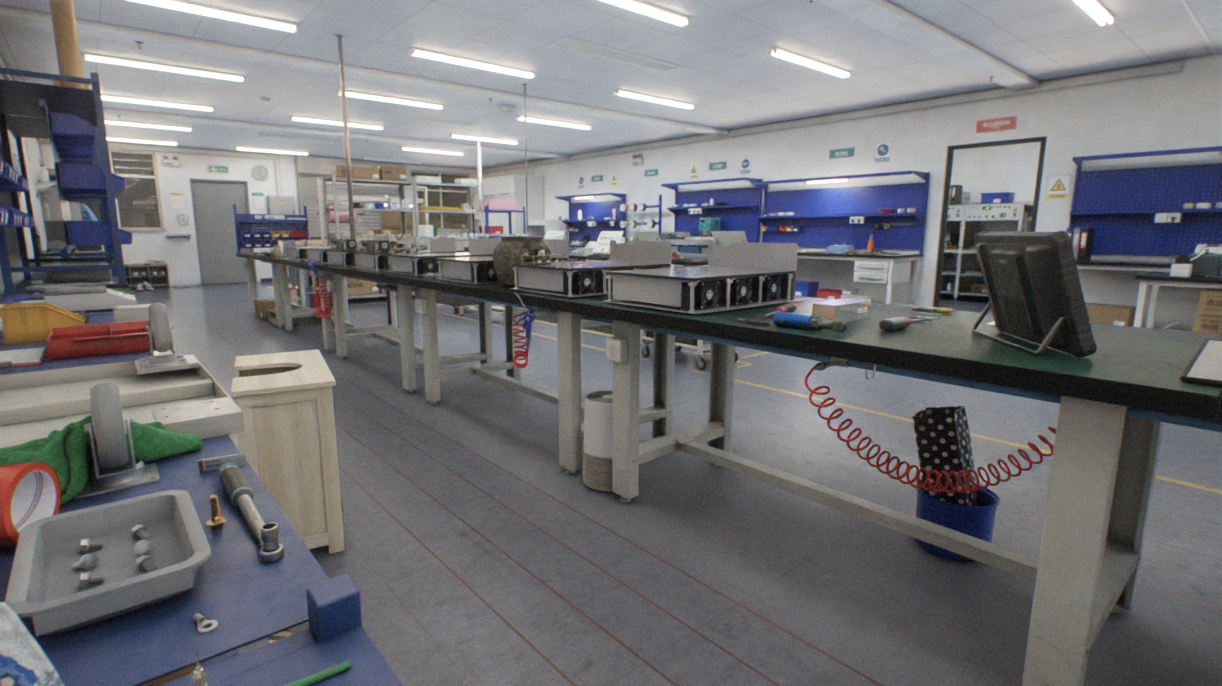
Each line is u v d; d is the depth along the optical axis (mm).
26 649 383
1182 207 5732
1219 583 1873
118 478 894
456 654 1555
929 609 1743
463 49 5380
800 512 2344
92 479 887
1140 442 1676
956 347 1466
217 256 12314
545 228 12796
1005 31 4882
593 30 4868
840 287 8496
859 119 8033
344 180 9122
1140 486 1686
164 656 542
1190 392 1059
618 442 2403
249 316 7721
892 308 2211
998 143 6889
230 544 735
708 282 2113
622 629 1654
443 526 2230
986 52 5453
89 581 639
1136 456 1686
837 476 2690
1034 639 1355
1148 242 5943
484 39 5099
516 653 1559
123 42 5190
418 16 4555
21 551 643
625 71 6113
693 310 2034
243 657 548
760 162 9268
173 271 11822
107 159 3834
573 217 12888
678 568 1954
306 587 647
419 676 1478
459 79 6442
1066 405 1262
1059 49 5362
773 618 1702
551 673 1489
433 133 9994
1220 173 5517
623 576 1908
